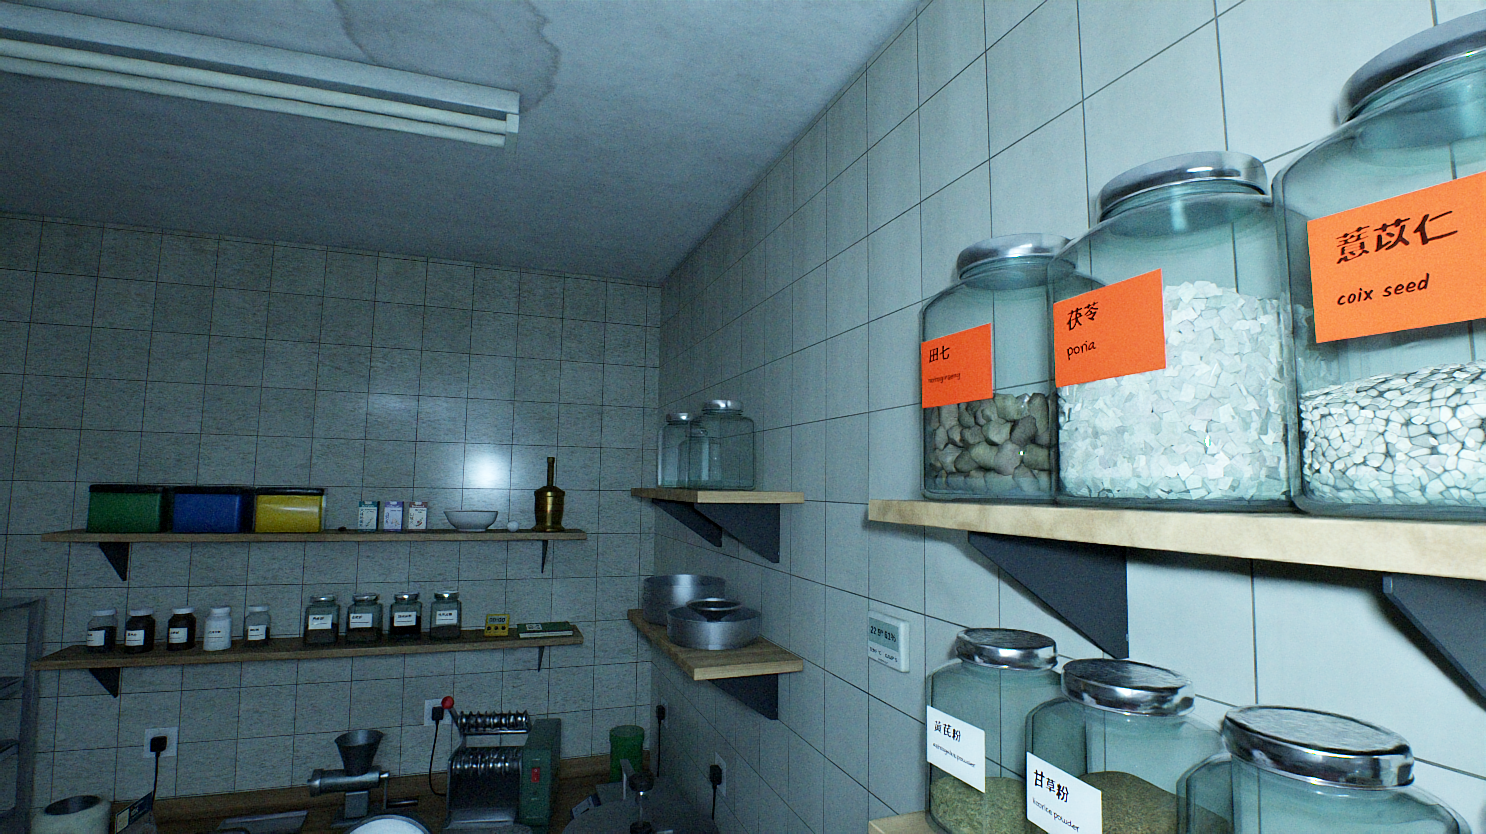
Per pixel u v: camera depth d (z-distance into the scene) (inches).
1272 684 21.15
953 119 37.93
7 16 40.80
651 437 99.42
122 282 78.72
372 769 78.57
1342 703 19.31
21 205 73.27
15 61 43.02
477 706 88.36
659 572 94.57
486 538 83.09
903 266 41.99
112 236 78.71
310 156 62.28
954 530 36.28
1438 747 17.15
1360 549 12.01
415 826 27.07
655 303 101.33
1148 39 26.42
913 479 39.98
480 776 80.67
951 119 38.10
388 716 84.69
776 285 60.60
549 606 92.55
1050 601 24.77
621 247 86.30
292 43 45.75
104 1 41.20
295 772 80.67
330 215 76.49
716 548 72.44
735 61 47.67
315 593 83.09
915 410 40.13
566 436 95.25
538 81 50.34
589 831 53.38
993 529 21.03
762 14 42.75
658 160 62.73
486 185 68.44
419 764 85.41
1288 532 13.17
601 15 43.02
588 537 95.13
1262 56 22.26
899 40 43.48
